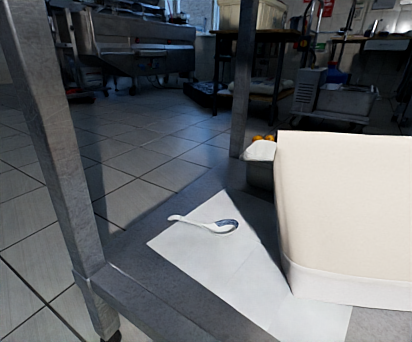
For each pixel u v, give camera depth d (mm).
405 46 2886
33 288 634
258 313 345
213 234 492
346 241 330
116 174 1213
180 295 368
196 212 557
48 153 289
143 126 1957
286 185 327
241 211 564
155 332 322
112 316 474
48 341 520
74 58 2560
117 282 386
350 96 1684
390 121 2243
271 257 440
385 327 331
